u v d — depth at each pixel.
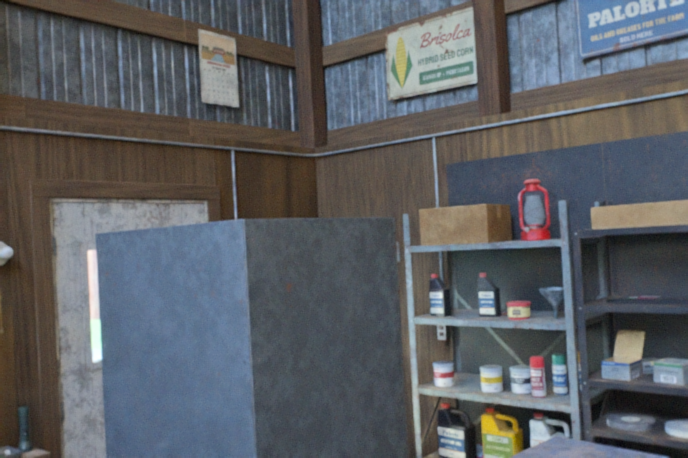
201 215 3.956
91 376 3.383
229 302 1.582
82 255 3.373
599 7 3.560
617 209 2.999
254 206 4.270
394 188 4.281
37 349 3.177
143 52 3.931
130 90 3.853
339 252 1.794
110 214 3.510
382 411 1.899
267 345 1.581
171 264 1.730
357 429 1.812
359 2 4.676
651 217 2.898
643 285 3.302
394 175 4.279
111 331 1.929
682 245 3.182
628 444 3.319
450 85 4.167
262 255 1.584
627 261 3.349
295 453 1.631
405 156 4.219
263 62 4.659
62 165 3.322
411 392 4.232
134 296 1.846
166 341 1.753
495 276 3.827
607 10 3.533
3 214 3.096
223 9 4.410
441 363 3.656
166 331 1.752
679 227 2.767
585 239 3.241
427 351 4.146
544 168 3.621
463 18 4.096
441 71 4.207
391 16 4.518
